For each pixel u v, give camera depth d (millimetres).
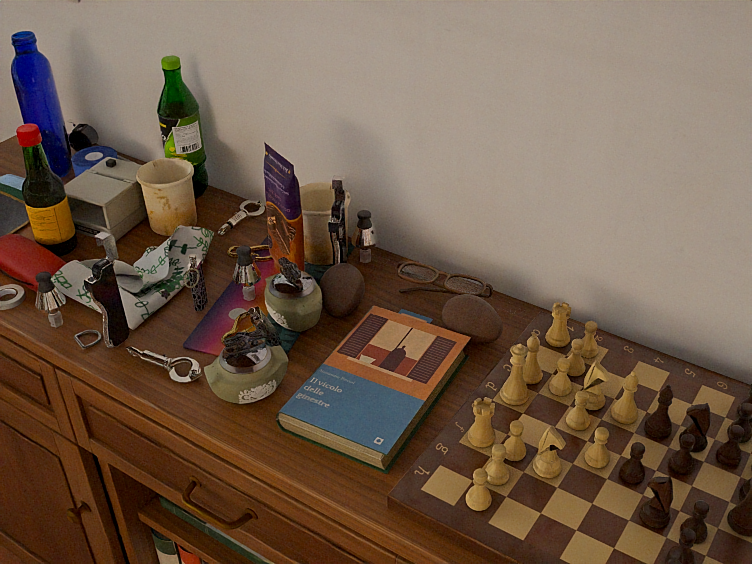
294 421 984
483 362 1090
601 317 1134
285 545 1039
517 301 1187
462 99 1085
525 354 963
